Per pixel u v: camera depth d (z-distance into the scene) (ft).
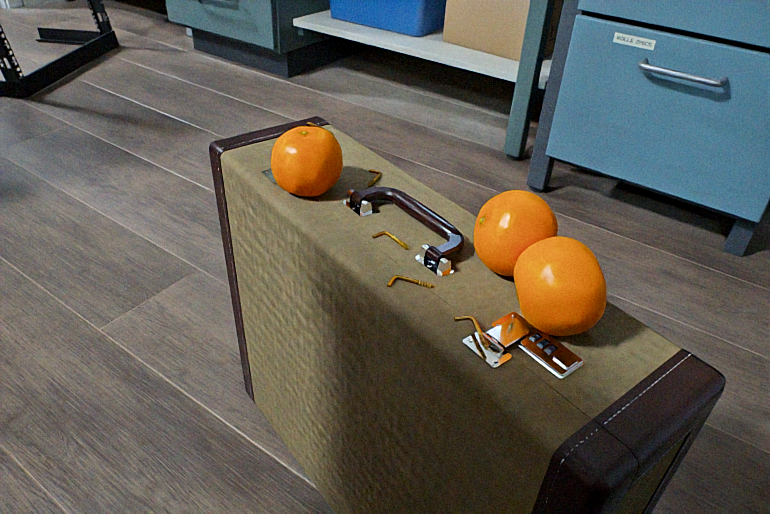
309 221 1.485
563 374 1.083
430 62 6.419
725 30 2.959
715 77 3.088
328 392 1.721
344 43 6.315
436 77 6.026
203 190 3.971
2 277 3.133
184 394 2.549
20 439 2.320
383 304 1.268
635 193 4.206
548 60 4.758
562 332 1.124
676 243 3.697
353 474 1.790
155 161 4.282
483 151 4.652
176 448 2.326
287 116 5.046
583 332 1.194
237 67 6.020
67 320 2.888
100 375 2.612
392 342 1.293
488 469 1.151
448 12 4.880
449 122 5.093
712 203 3.405
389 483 1.584
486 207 1.296
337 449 1.830
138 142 4.524
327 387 1.713
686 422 1.040
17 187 3.903
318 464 2.045
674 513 2.186
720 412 2.594
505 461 1.093
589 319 1.090
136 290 3.098
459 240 1.374
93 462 2.255
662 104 3.311
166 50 6.387
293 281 1.644
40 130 4.631
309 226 1.470
